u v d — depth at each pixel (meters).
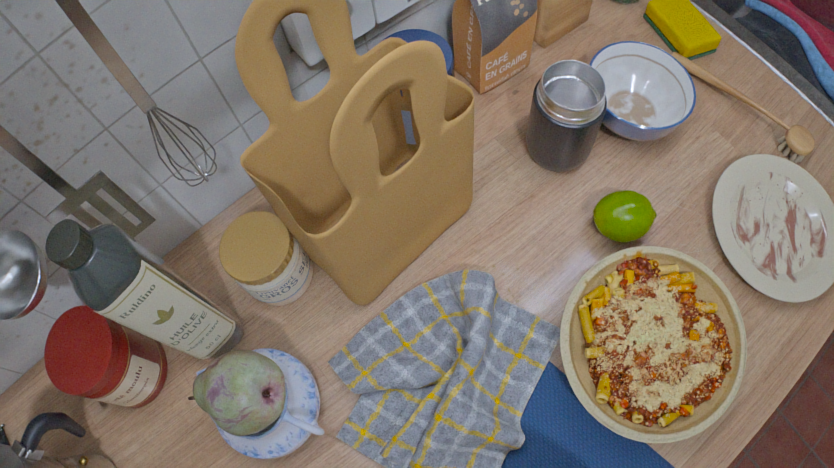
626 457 0.488
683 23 0.656
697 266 0.509
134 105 0.432
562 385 0.522
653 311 0.497
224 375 0.418
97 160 0.444
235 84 0.498
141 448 0.526
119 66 0.331
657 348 0.485
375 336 0.548
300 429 0.487
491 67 0.626
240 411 0.409
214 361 0.440
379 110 0.531
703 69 0.640
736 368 0.468
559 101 0.601
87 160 0.435
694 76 0.661
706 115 0.635
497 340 0.539
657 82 0.627
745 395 0.499
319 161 0.515
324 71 0.570
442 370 0.524
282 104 0.420
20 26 0.302
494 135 0.643
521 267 0.576
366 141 0.345
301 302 0.580
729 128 0.626
